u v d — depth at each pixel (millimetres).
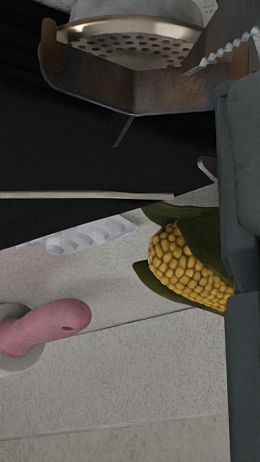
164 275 586
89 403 967
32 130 416
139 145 426
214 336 845
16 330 840
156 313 902
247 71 238
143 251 718
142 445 926
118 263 750
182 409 861
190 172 454
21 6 390
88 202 490
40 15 395
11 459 1095
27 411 1049
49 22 233
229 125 139
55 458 1030
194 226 574
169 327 893
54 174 460
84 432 999
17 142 428
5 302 884
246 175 132
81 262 751
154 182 468
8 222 529
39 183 472
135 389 916
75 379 992
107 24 229
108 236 664
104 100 239
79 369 989
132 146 428
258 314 120
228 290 584
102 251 722
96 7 237
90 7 239
